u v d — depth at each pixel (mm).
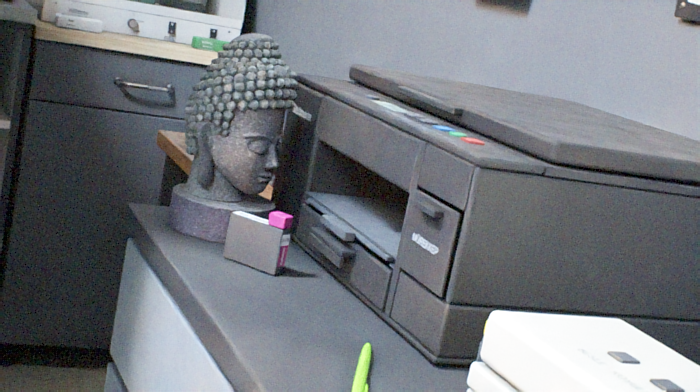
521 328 656
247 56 1041
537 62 1619
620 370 610
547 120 961
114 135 2612
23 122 2545
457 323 816
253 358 765
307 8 2526
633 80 1407
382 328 893
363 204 1086
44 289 2644
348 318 901
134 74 2592
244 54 1042
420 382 785
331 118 1050
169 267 959
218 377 809
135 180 2660
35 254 2614
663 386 590
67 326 2691
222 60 1050
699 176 870
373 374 782
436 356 821
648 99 1375
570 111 1121
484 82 1755
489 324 682
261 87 1030
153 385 977
